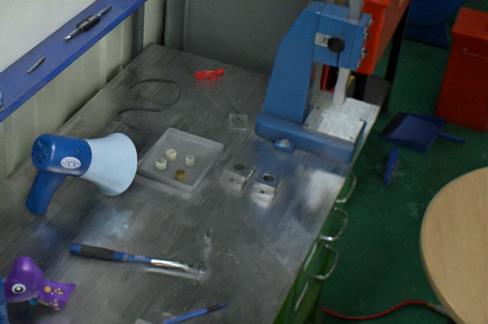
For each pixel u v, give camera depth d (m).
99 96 2.214
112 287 1.609
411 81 3.839
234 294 1.592
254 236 1.738
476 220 1.423
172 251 1.699
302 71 1.953
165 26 2.526
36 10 1.809
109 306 1.565
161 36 2.638
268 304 1.568
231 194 1.860
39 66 1.767
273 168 1.943
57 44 1.851
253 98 2.209
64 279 1.627
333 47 1.863
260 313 1.548
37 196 1.757
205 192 1.866
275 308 1.559
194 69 2.339
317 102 2.193
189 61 2.378
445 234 1.393
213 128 2.087
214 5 2.549
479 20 3.413
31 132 2.046
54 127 2.149
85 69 2.218
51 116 2.117
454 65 3.404
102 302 1.574
